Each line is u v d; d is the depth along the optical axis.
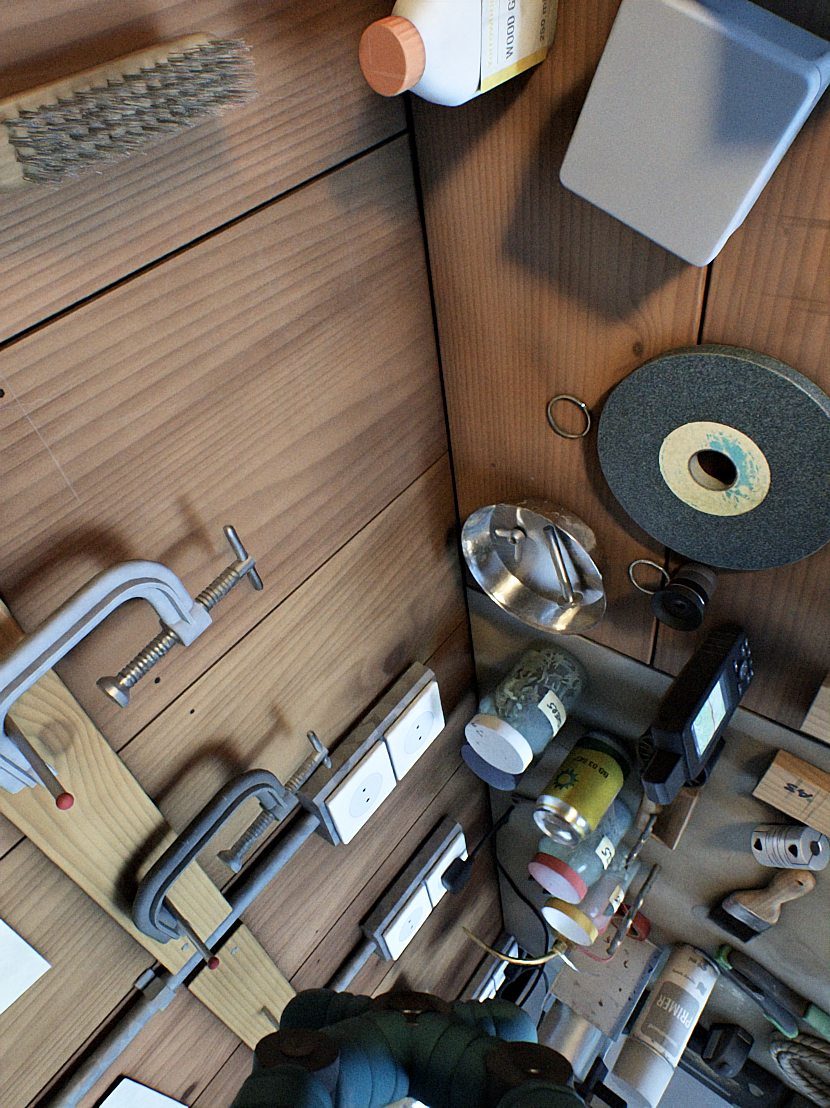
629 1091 0.983
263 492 0.552
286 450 0.555
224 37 0.403
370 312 0.570
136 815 0.540
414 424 0.668
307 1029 0.164
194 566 0.526
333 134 0.482
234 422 0.506
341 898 0.910
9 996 0.531
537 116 0.466
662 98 0.371
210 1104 0.841
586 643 0.776
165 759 0.575
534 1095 0.144
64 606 0.401
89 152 0.310
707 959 1.048
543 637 0.817
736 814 0.799
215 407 0.489
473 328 0.607
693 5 0.346
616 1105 1.229
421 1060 0.164
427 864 1.020
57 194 0.366
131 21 0.364
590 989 1.109
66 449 0.418
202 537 0.521
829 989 0.906
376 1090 0.158
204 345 0.465
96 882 0.533
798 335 0.451
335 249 0.520
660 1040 0.987
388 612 0.751
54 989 0.572
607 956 1.137
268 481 0.552
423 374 0.651
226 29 0.402
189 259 0.435
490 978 1.517
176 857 0.546
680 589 0.592
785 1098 1.201
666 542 0.602
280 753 0.694
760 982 0.960
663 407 0.526
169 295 0.433
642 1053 0.980
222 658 0.584
